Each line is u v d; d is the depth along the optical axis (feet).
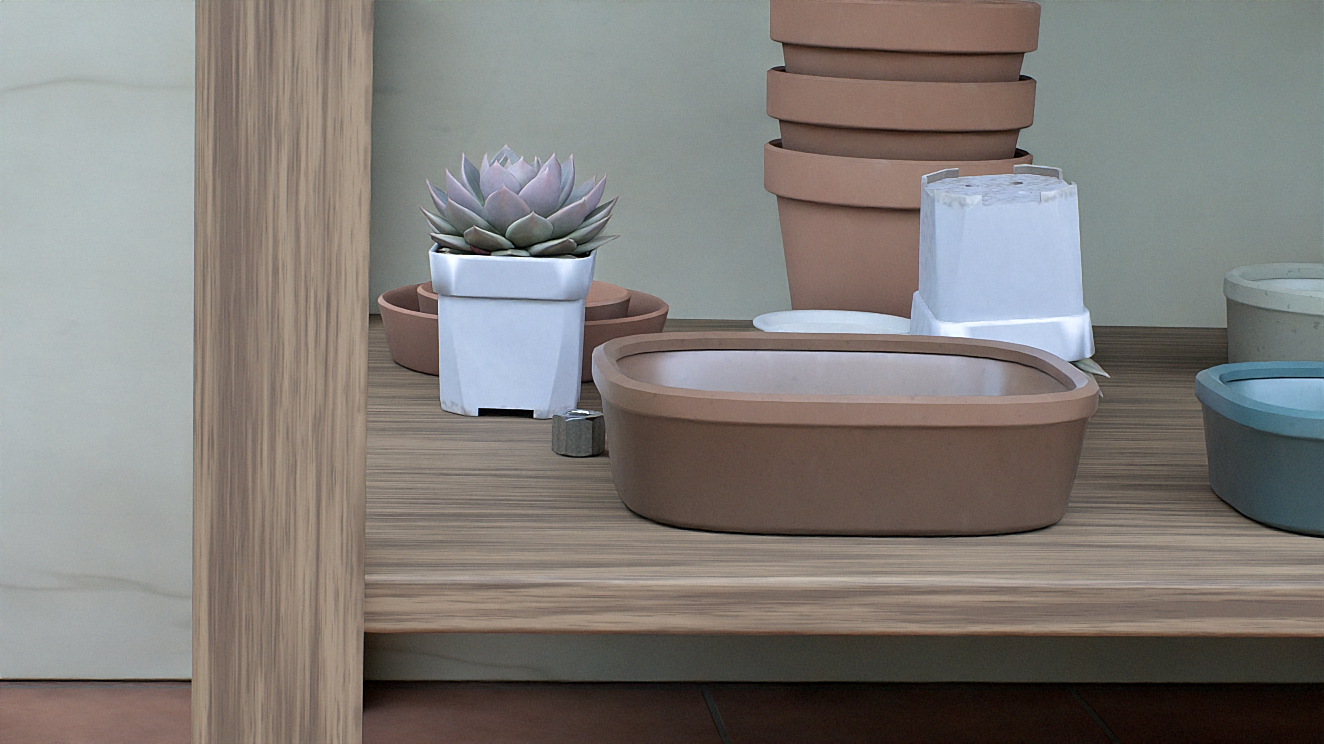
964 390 3.664
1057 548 3.274
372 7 2.915
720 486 3.265
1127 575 3.157
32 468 4.822
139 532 4.860
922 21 4.096
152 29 4.717
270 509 2.985
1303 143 4.959
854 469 3.262
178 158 4.758
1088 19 4.880
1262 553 3.283
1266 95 4.937
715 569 3.121
